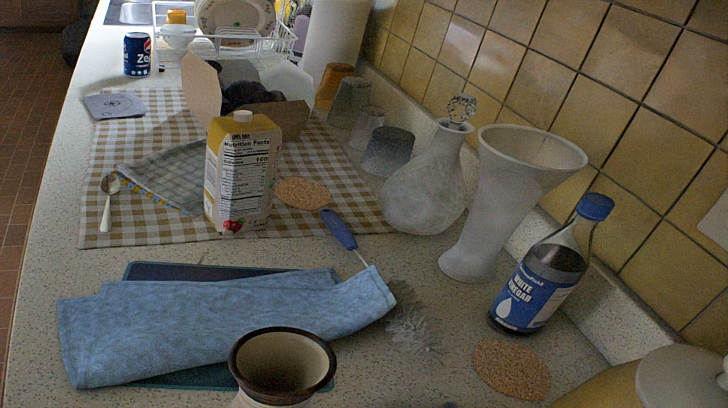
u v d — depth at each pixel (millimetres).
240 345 262
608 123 596
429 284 681
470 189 851
